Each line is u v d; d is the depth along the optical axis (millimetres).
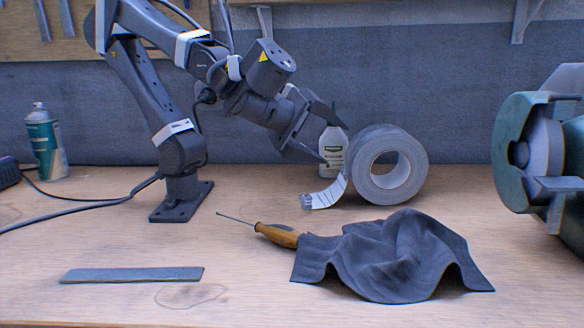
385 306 509
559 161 534
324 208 784
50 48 995
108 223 754
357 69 963
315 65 968
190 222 746
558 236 643
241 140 1049
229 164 1053
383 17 921
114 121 1065
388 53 945
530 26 898
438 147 1005
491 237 661
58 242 692
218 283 566
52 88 1052
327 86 982
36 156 959
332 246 606
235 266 605
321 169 933
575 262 588
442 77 950
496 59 926
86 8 955
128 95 1039
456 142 996
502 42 914
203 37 705
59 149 973
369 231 666
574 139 572
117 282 577
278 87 638
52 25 976
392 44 938
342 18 929
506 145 632
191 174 799
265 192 869
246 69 638
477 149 997
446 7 902
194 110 858
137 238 696
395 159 1026
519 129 587
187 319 499
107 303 533
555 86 933
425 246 601
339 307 510
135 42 778
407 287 538
